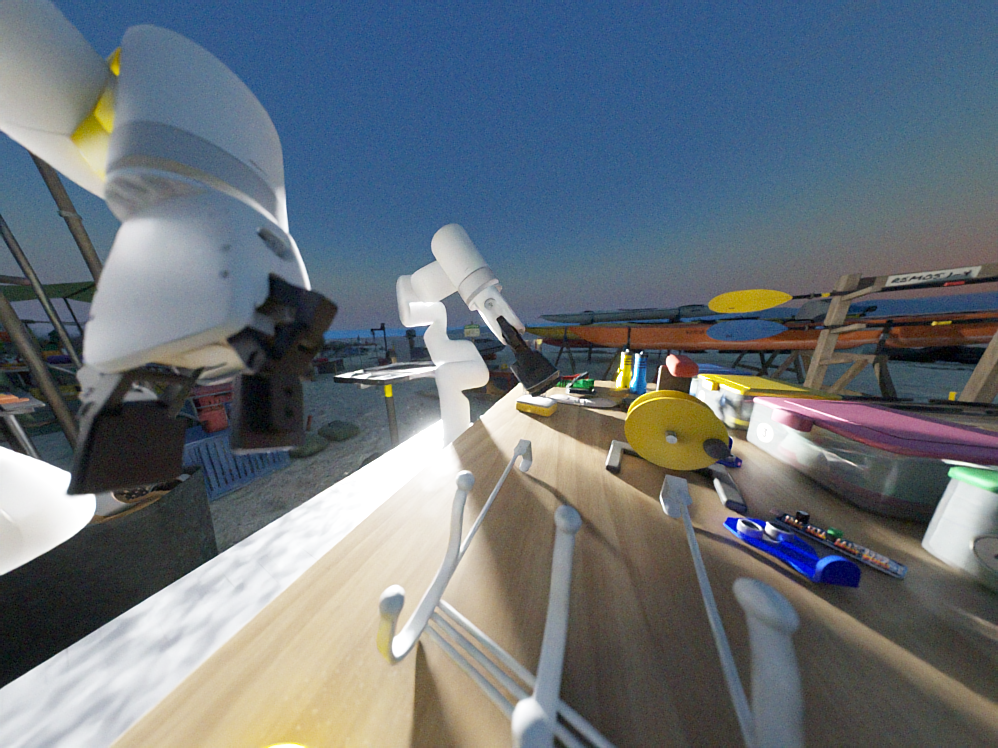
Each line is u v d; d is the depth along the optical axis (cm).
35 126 15.3
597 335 307.8
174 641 31.9
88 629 67.8
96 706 27.5
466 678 15.5
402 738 13.6
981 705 15.4
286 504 133.1
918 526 26.6
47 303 129.2
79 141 15.8
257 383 11.6
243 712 14.9
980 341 196.8
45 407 385.6
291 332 12.0
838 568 19.6
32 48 13.9
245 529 117.5
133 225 13.7
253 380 11.5
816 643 17.2
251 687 15.9
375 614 19.1
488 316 38.4
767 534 24.8
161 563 72.4
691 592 19.9
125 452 12.5
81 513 21.2
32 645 64.5
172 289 12.1
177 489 76.4
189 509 80.9
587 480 34.3
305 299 12.8
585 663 16.0
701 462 31.3
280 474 162.8
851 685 15.5
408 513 29.3
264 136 18.4
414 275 47.2
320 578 22.1
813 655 16.6
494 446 45.4
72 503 20.7
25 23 13.6
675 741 13.3
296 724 14.3
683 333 256.1
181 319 11.8
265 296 12.9
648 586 20.4
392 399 144.0
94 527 62.8
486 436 49.9
